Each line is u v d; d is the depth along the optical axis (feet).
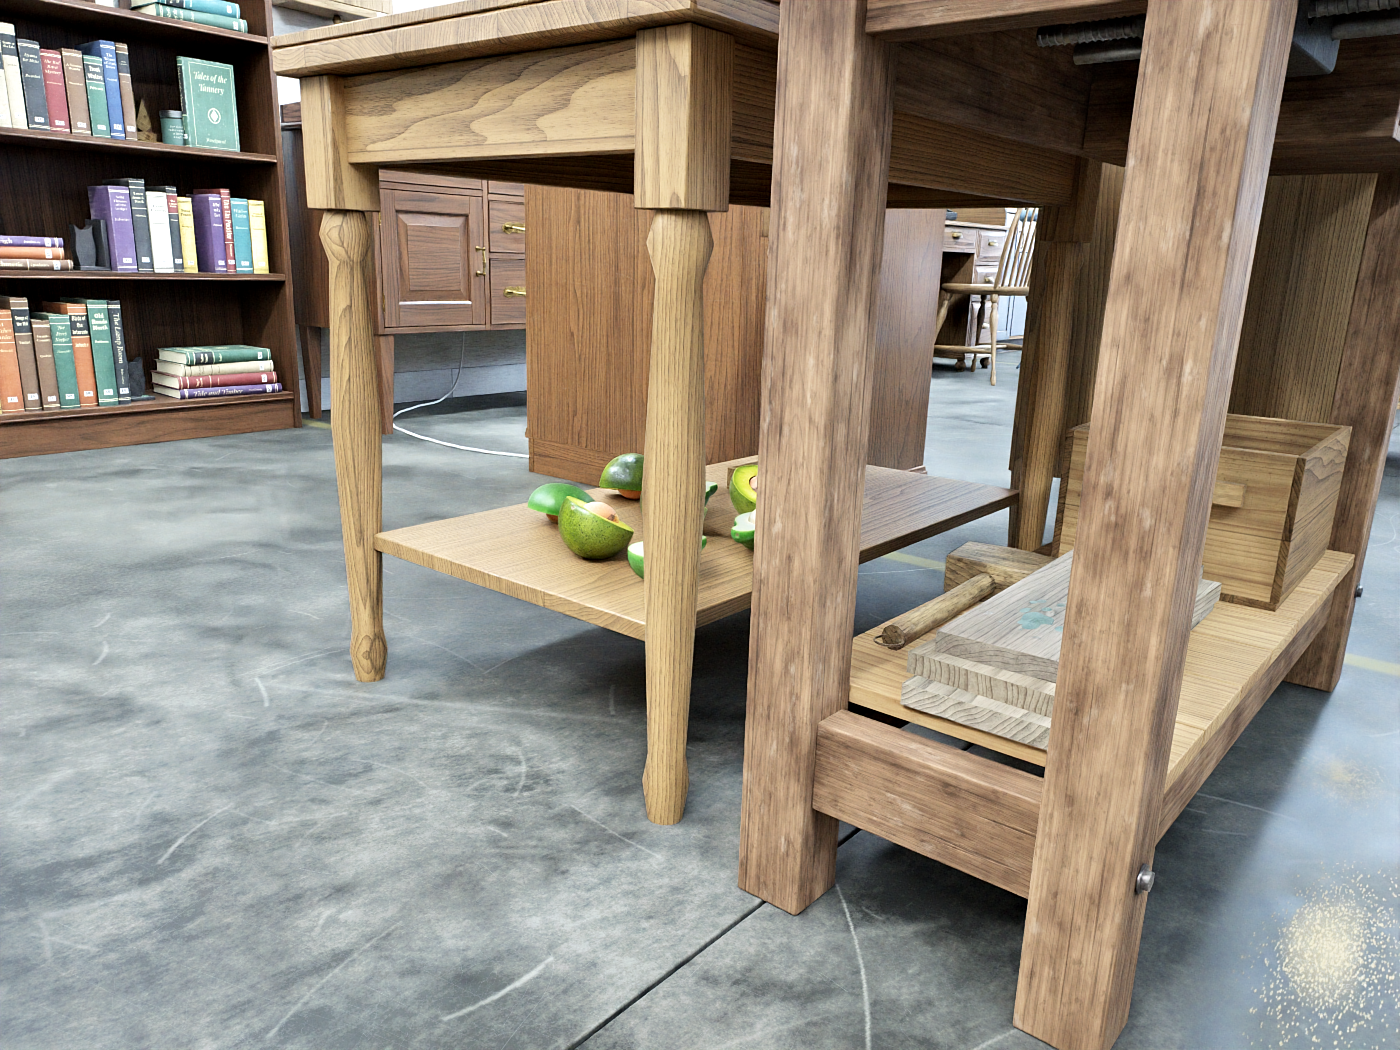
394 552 4.214
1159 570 2.139
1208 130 1.940
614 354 7.934
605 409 8.108
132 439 9.342
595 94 3.043
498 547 4.166
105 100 8.743
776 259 2.595
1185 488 2.078
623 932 2.868
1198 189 1.968
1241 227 1.993
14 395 8.622
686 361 3.002
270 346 10.525
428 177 10.062
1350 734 4.273
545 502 4.405
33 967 2.669
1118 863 2.311
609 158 4.961
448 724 4.082
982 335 18.410
